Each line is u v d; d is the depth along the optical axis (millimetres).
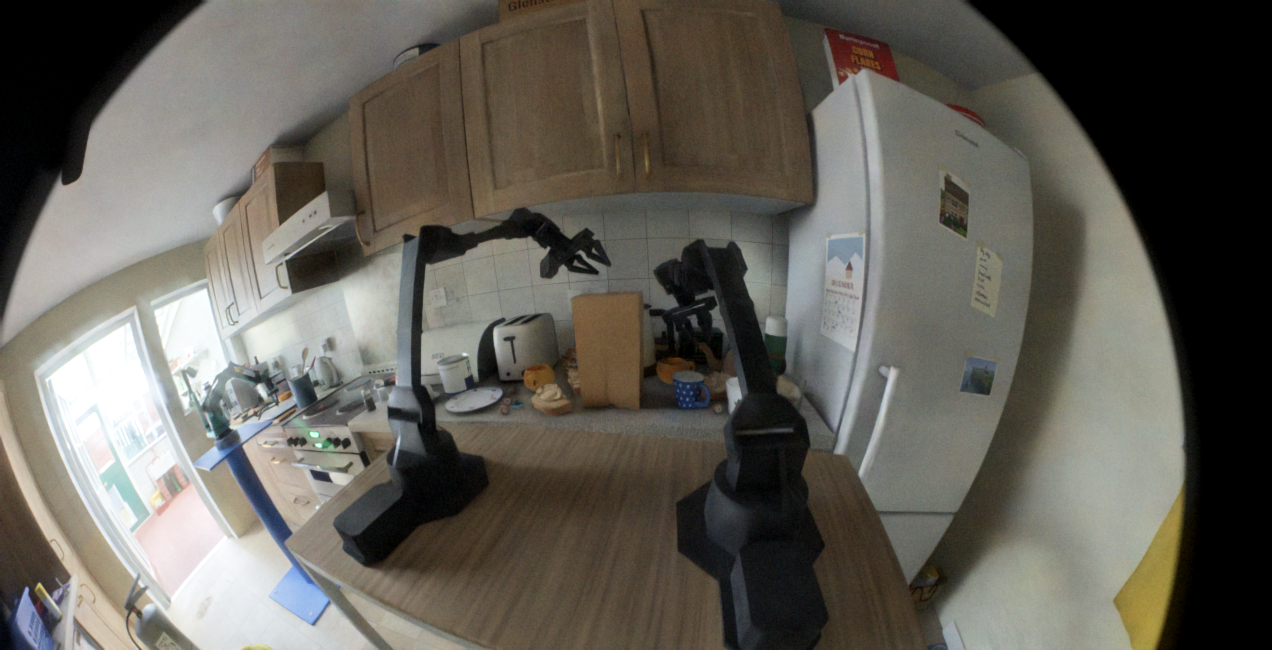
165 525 1968
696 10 292
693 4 276
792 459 344
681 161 621
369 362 1567
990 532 692
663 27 357
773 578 294
